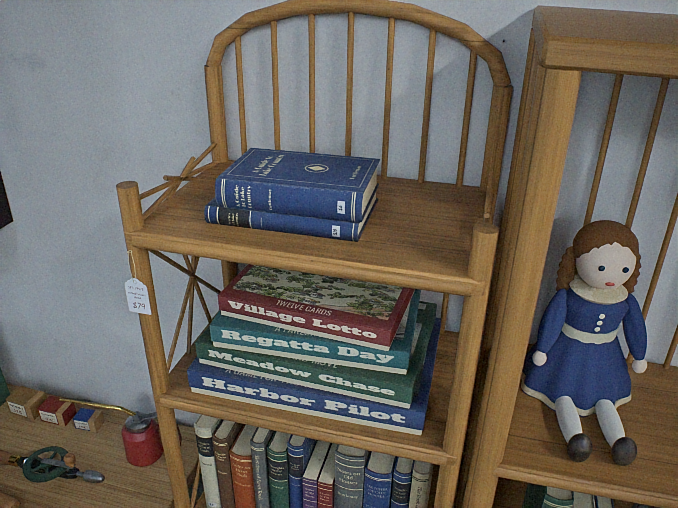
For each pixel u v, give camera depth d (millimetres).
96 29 983
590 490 768
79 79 1036
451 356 999
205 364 903
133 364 1341
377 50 880
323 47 899
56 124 1093
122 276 1225
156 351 871
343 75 911
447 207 854
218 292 1079
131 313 1268
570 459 801
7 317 1386
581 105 840
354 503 981
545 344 859
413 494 929
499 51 819
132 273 808
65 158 1124
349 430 847
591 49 529
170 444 961
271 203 757
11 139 1137
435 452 814
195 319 1226
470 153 916
